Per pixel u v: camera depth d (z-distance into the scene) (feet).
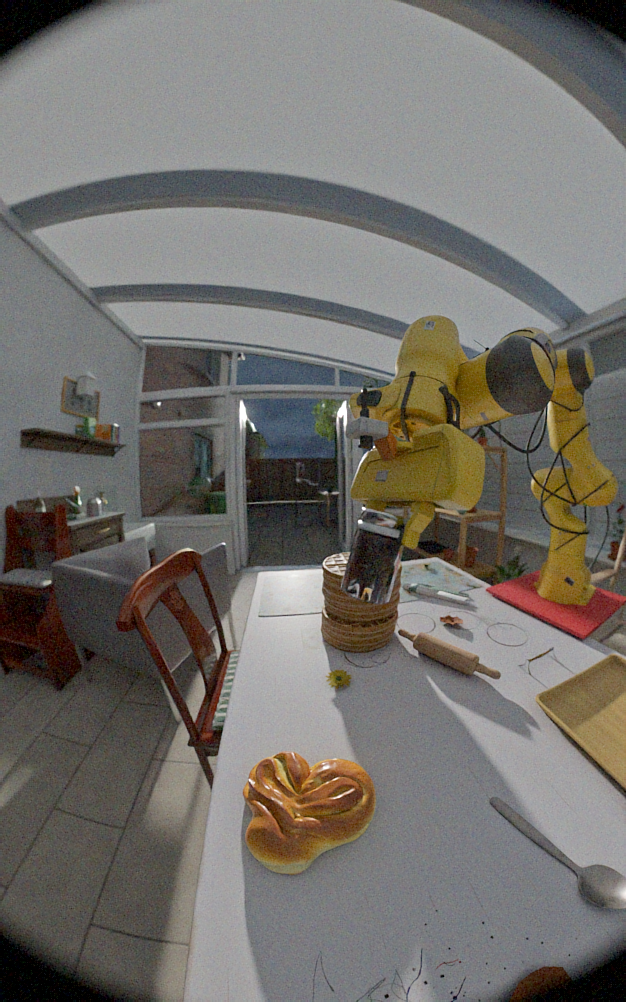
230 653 2.729
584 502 1.654
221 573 4.458
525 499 6.217
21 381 3.361
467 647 1.536
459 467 0.651
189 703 3.177
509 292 3.765
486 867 0.283
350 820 0.485
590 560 3.902
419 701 1.130
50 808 0.918
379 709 1.108
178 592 2.126
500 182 1.788
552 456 5.191
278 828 0.450
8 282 2.280
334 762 0.711
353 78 0.881
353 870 0.359
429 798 0.590
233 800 0.601
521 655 1.323
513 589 2.193
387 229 3.164
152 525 7.650
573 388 1.356
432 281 4.346
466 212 2.498
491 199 2.112
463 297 4.549
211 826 0.480
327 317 6.306
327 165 2.168
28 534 3.632
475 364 0.915
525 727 0.797
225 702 1.873
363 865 0.373
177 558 2.268
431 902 0.223
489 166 1.619
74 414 5.247
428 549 8.329
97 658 3.708
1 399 2.929
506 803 0.481
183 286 5.255
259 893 0.276
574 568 1.712
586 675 0.931
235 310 6.481
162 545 8.680
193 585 3.571
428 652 1.465
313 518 21.959
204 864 0.338
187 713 1.468
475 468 0.679
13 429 3.345
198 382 16.233
